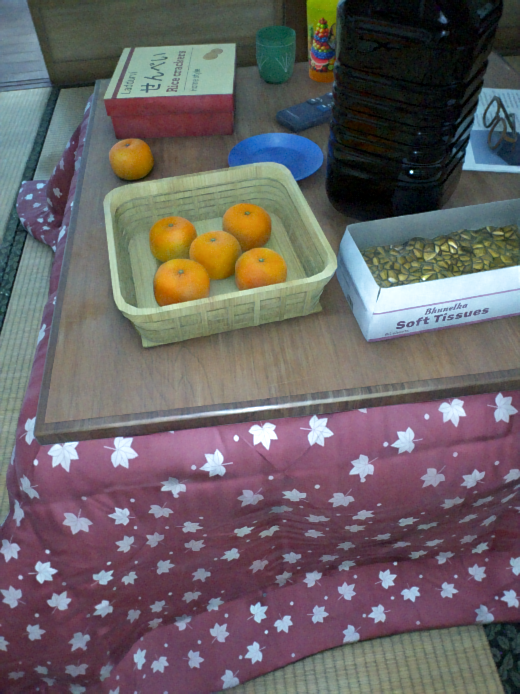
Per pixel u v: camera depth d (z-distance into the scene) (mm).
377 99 581
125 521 592
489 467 595
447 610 773
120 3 1849
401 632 777
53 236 1349
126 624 686
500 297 580
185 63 913
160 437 552
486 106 919
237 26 1947
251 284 609
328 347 590
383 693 735
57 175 1258
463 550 788
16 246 1390
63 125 1800
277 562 749
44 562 595
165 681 715
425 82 540
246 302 565
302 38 1973
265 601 769
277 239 705
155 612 710
